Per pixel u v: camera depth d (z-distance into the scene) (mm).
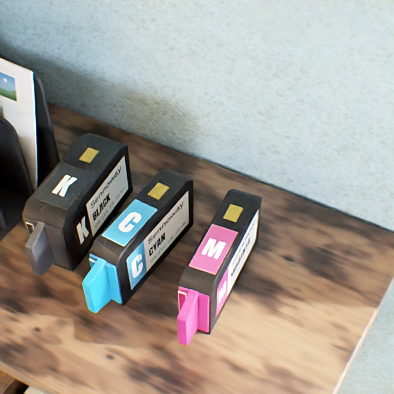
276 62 445
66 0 497
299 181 517
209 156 547
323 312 461
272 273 482
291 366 437
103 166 471
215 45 460
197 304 423
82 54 532
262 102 477
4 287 476
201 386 429
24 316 461
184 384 430
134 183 534
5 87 474
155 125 552
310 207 518
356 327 454
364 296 469
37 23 531
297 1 403
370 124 444
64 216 444
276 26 424
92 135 493
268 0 413
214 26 448
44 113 485
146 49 494
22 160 483
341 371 434
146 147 558
